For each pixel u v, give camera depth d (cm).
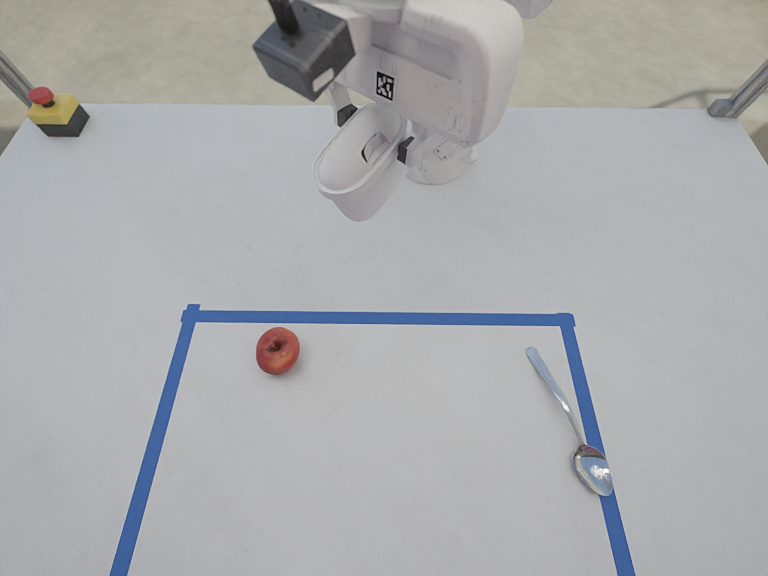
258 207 67.6
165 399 51.8
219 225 65.8
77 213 67.1
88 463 48.1
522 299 59.0
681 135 76.2
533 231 65.1
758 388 52.5
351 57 21.4
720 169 71.9
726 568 43.0
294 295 59.4
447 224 65.8
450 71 22.5
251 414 50.9
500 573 42.8
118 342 55.7
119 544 44.1
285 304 58.6
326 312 58.0
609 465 48.0
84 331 56.6
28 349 55.3
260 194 69.1
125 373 53.6
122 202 68.2
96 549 43.9
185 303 58.7
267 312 58.0
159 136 76.3
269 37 20.2
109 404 51.6
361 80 27.0
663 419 50.6
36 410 51.2
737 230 65.2
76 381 53.1
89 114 79.4
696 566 43.1
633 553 43.7
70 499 46.3
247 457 48.5
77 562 43.3
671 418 50.6
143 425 50.3
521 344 55.5
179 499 46.3
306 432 49.9
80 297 59.2
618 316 57.6
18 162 72.9
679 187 69.8
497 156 73.5
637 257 62.6
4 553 43.7
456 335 56.2
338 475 47.5
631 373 53.5
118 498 46.3
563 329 56.6
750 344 55.5
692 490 46.7
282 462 48.2
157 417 50.7
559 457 48.4
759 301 58.8
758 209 67.3
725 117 78.8
